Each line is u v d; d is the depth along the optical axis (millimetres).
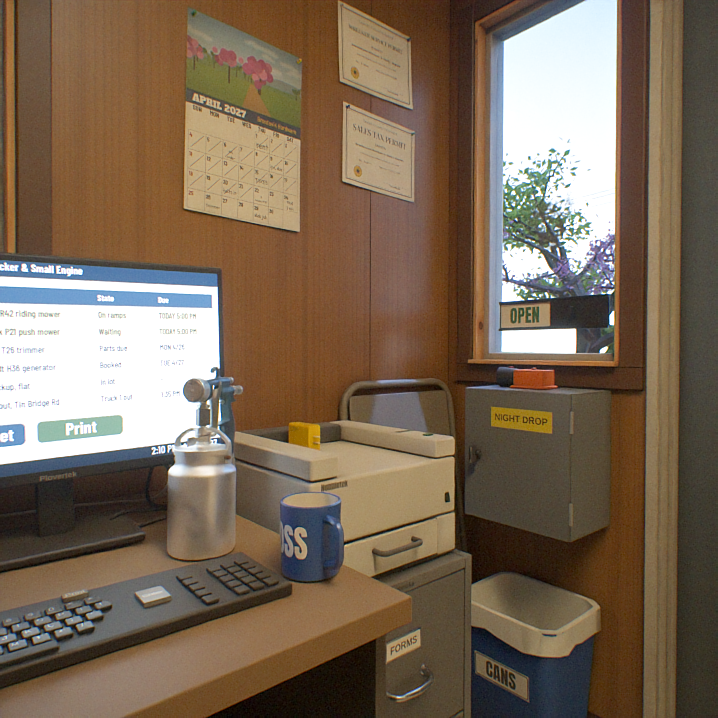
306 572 693
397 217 1615
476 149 1681
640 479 1325
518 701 1297
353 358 1511
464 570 1107
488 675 1360
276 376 1348
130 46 1111
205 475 765
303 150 1393
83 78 1055
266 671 526
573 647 1290
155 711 456
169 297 892
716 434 1268
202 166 1211
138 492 1132
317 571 695
